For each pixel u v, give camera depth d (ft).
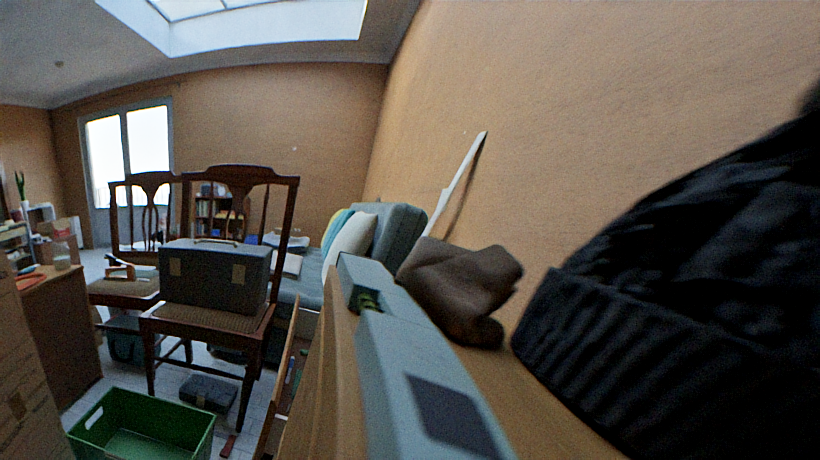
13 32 3.762
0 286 1.848
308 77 5.514
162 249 2.777
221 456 3.471
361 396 0.366
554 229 0.807
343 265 0.755
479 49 1.130
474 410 0.231
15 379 2.279
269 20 4.262
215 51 5.469
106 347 5.580
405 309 0.451
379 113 5.356
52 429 2.967
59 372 3.802
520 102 0.867
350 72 4.901
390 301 0.479
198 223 10.465
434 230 2.369
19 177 9.899
